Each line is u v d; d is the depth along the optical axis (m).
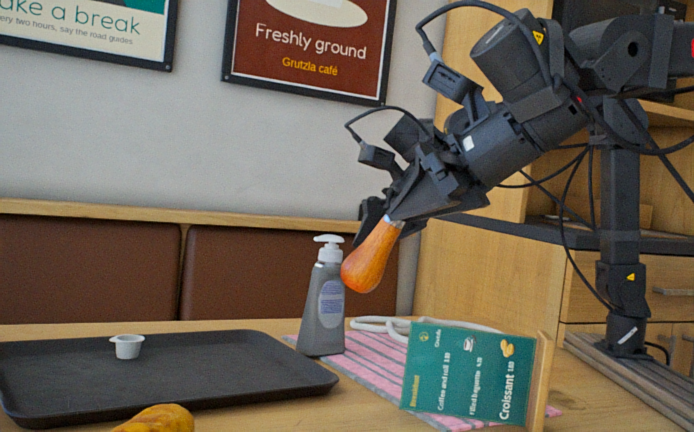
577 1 1.602
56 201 1.418
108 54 1.448
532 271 1.502
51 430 0.669
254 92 1.630
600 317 1.459
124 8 1.461
